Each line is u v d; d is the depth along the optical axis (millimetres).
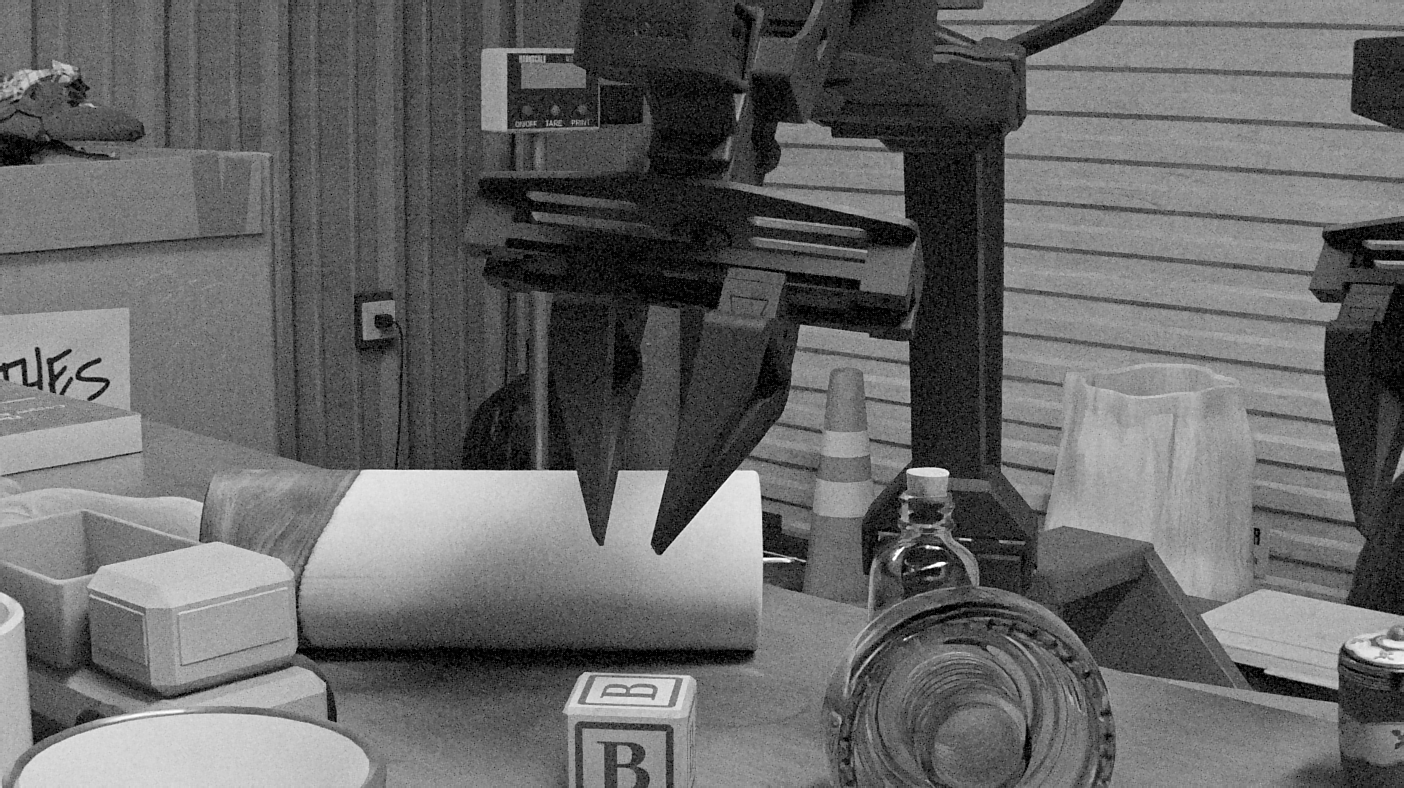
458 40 4324
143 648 597
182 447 1218
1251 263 3129
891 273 605
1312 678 2187
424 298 4348
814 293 614
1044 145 3394
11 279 2762
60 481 1109
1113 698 736
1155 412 2790
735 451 618
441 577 758
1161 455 2786
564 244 629
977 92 912
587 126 3848
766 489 3974
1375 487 663
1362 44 614
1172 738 689
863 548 1130
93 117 3017
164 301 2954
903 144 1027
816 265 611
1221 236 3177
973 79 910
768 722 711
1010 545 1131
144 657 598
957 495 1097
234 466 1161
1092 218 3357
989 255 2072
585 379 606
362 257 4209
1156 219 3264
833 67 737
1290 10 3017
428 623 766
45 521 714
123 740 441
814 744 687
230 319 3043
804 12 663
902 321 625
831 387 3484
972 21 3476
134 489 1092
